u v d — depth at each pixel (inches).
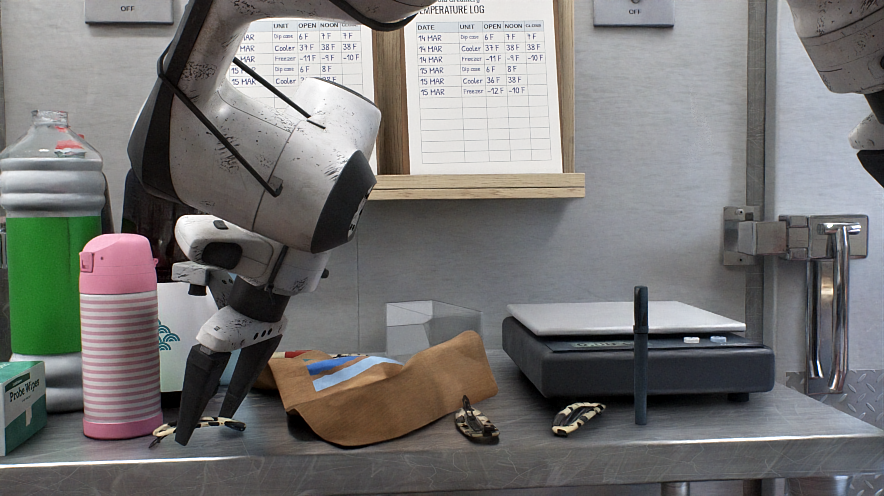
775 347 50.10
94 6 46.98
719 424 32.84
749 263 51.22
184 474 29.33
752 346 35.72
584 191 47.36
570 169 49.72
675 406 35.73
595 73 49.98
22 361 33.70
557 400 35.93
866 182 49.90
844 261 47.72
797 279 49.91
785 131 49.32
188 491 29.38
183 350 35.84
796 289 49.94
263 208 24.99
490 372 37.27
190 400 29.31
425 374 34.37
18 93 47.38
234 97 25.38
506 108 47.81
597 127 50.18
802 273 49.91
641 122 50.38
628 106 50.26
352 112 27.77
